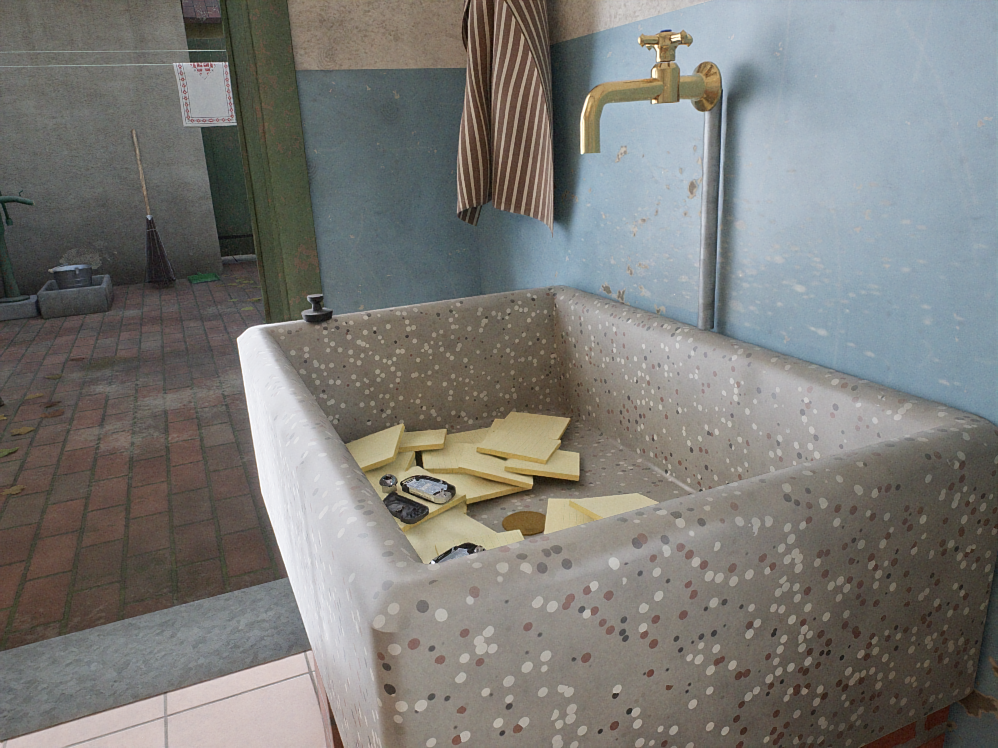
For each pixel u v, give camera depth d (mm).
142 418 3329
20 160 6255
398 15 1476
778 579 544
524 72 1261
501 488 1002
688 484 997
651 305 1097
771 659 564
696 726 549
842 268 773
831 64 744
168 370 4049
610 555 480
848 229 758
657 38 828
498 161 1335
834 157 759
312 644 793
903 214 699
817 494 545
